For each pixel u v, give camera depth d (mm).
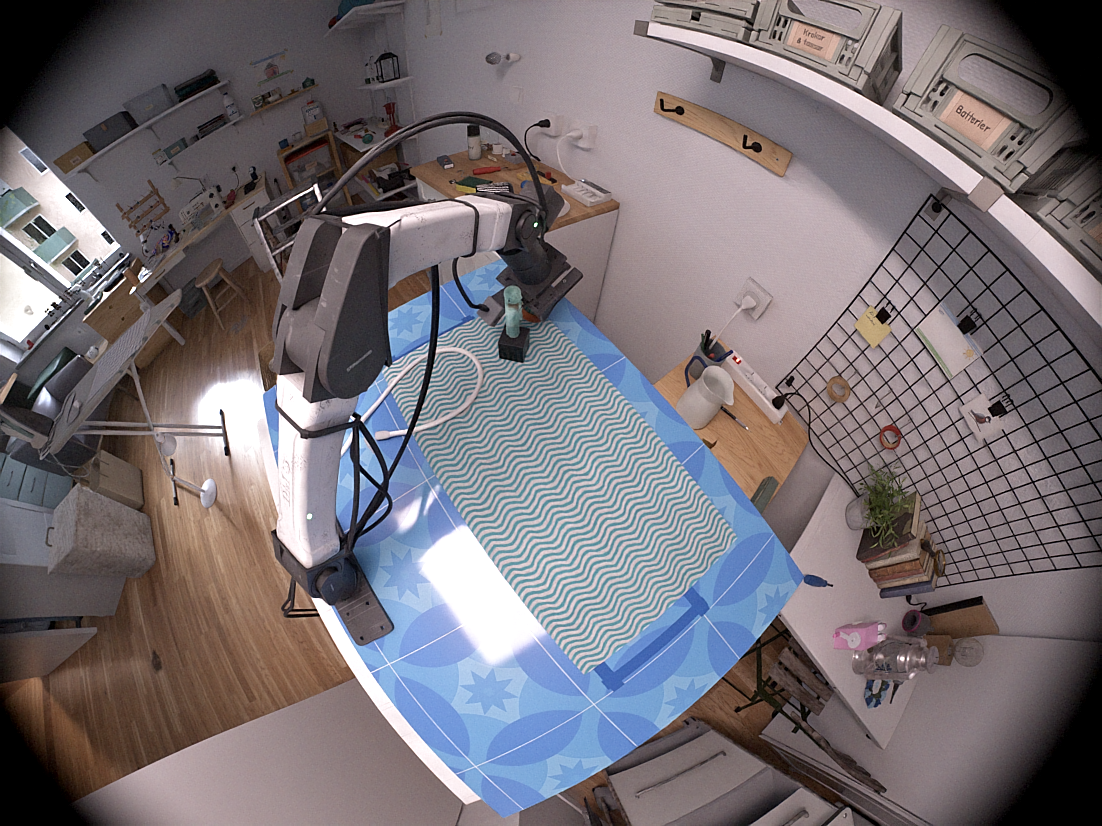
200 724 593
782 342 777
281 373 219
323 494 273
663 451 518
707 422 783
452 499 472
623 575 433
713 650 376
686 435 533
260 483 1302
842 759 298
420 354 581
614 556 445
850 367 612
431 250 265
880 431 570
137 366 1462
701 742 693
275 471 470
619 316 1335
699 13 221
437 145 1575
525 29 621
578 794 754
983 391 276
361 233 175
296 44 968
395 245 215
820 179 423
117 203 779
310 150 1686
